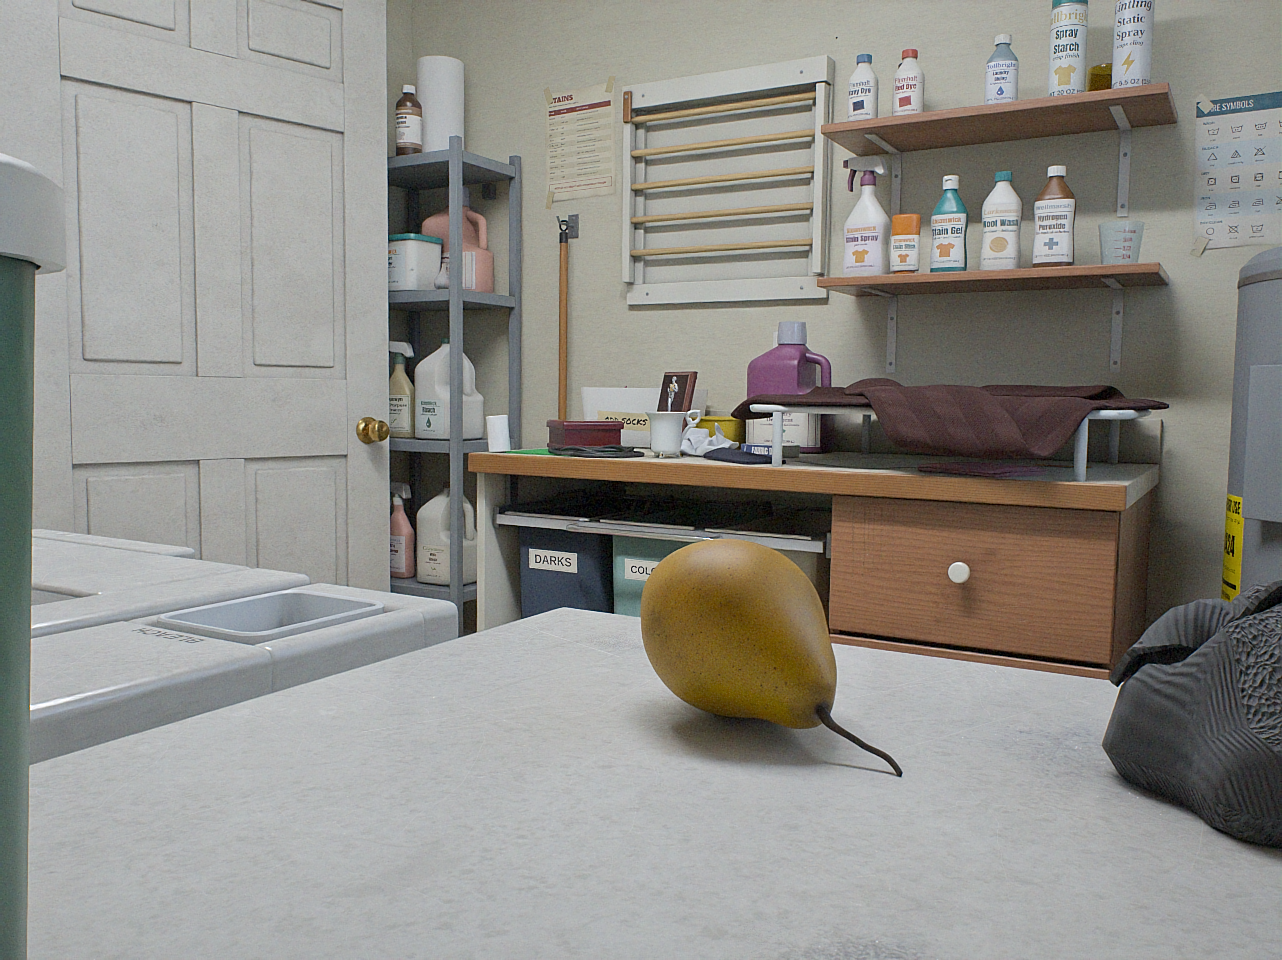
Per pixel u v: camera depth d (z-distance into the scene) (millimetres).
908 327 2339
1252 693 277
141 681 408
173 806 283
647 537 2001
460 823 274
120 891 235
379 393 2597
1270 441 1553
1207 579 2075
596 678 415
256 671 452
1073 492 1607
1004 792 300
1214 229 2029
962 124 2076
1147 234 2089
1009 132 2134
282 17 2367
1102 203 2127
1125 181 2098
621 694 393
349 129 2495
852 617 1824
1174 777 290
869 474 1766
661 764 319
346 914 226
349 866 248
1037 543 1663
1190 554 2087
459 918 225
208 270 2284
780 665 331
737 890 239
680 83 2524
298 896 233
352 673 418
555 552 2189
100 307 2140
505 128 2852
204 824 271
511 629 499
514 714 367
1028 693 401
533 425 2867
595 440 2288
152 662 431
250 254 2358
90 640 467
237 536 2368
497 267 2895
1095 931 222
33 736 369
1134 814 285
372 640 511
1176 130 2053
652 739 342
